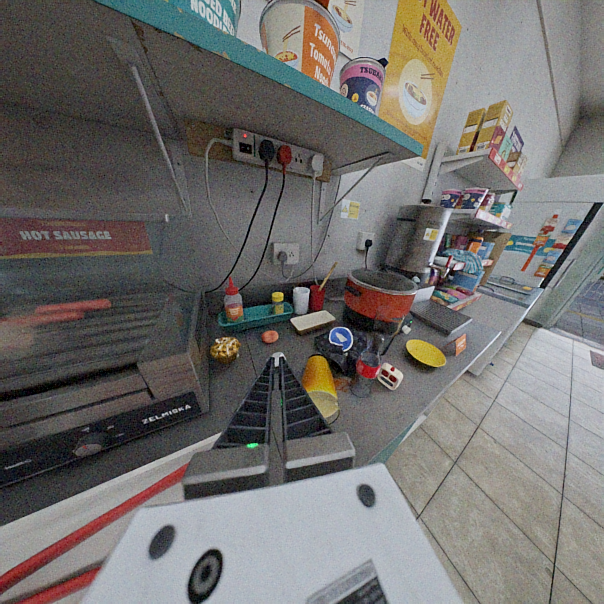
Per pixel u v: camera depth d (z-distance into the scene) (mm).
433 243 731
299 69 241
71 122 308
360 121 277
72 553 159
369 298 560
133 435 246
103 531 176
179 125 331
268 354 479
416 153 368
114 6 126
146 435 269
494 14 681
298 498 51
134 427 241
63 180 333
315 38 225
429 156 853
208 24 156
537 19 828
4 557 149
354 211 762
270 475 244
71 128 311
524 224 1655
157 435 272
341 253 829
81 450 199
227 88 221
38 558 142
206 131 322
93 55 172
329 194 670
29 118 281
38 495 191
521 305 1150
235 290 511
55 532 169
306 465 63
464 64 718
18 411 164
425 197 928
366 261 943
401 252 791
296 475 63
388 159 425
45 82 212
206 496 56
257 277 667
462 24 629
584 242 2025
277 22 216
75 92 234
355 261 900
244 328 562
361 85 296
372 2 461
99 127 329
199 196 471
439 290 1251
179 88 224
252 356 465
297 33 219
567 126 1772
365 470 61
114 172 368
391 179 792
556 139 1747
